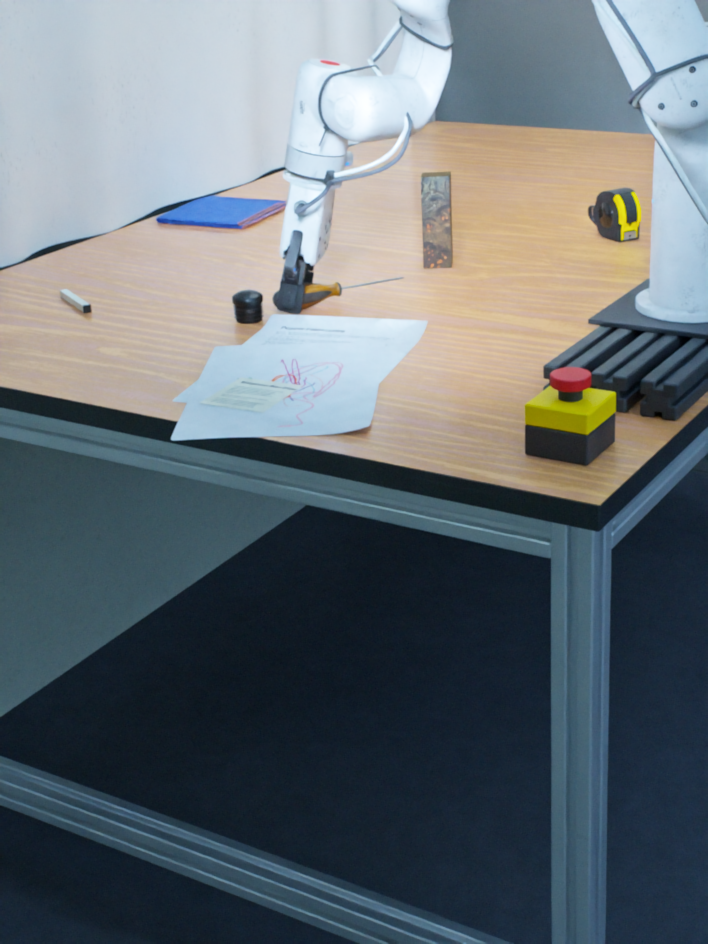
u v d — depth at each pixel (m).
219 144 2.587
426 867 2.170
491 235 2.250
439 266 2.095
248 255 2.204
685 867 2.148
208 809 2.321
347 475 1.495
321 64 1.799
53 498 2.615
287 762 2.428
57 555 2.650
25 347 1.846
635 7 1.511
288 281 1.890
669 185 1.643
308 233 1.853
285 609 2.904
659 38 1.513
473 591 2.939
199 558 3.027
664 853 2.178
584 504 1.360
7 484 2.511
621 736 2.456
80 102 2.277
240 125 2.618
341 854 2.205
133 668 2.724
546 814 2.273
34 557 2.599
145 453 1.658
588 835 1.515
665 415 1.531
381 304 1.950
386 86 1.762
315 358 1.758
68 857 2.230
